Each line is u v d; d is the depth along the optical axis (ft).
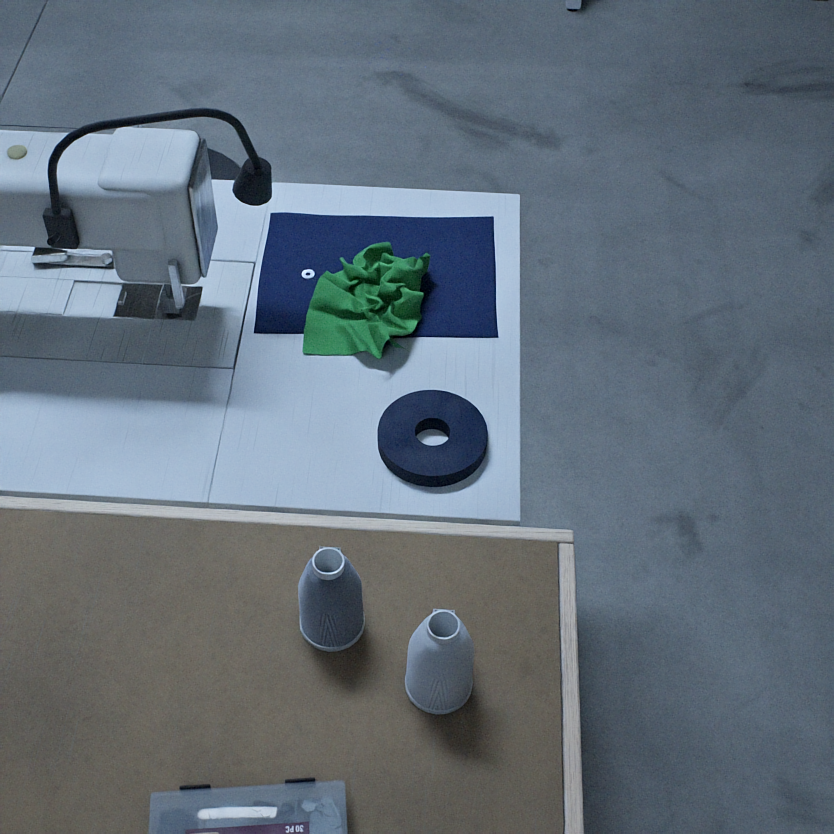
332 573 3.653
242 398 4.595
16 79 10.213
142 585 4.064
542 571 4.116
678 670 6.724
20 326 4.825
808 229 9.087
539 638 3.952
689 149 9.685
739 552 7.228
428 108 9.991
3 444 4.442
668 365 8.186
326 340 4.770
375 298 4.843
